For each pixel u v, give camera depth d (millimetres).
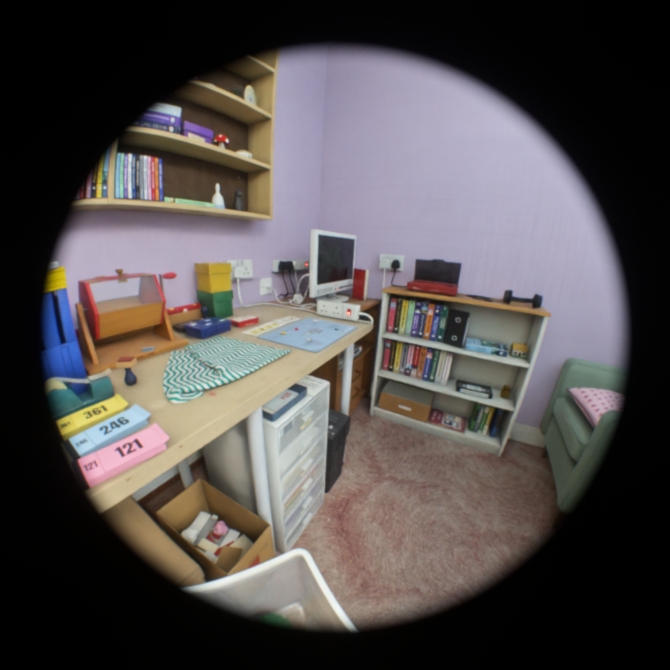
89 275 668
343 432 1060
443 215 1328
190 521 789
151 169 635
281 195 1323
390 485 1141
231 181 1033
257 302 1338
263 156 1033
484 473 1206
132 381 483
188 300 994
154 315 635
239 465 770
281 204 1339
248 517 727
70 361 396
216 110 868
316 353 706
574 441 853
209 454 851
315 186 1563
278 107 1145
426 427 1493
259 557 655
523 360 1182
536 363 1294
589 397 944
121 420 370
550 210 1083
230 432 738
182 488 1039
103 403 404
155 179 653
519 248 1199
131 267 777
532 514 959
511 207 1164
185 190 871
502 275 1271
